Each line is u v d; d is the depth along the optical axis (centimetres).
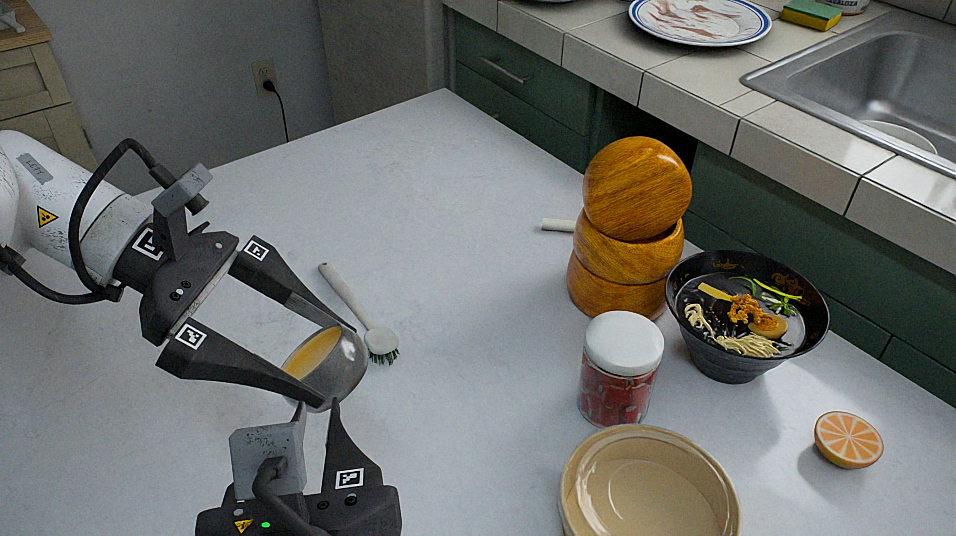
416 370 96.5
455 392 93.7
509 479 84.1
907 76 138.4
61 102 157.9
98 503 81.5
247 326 102.4
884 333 109.9
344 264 112.7
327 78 238.1
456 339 100.8
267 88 223.2
